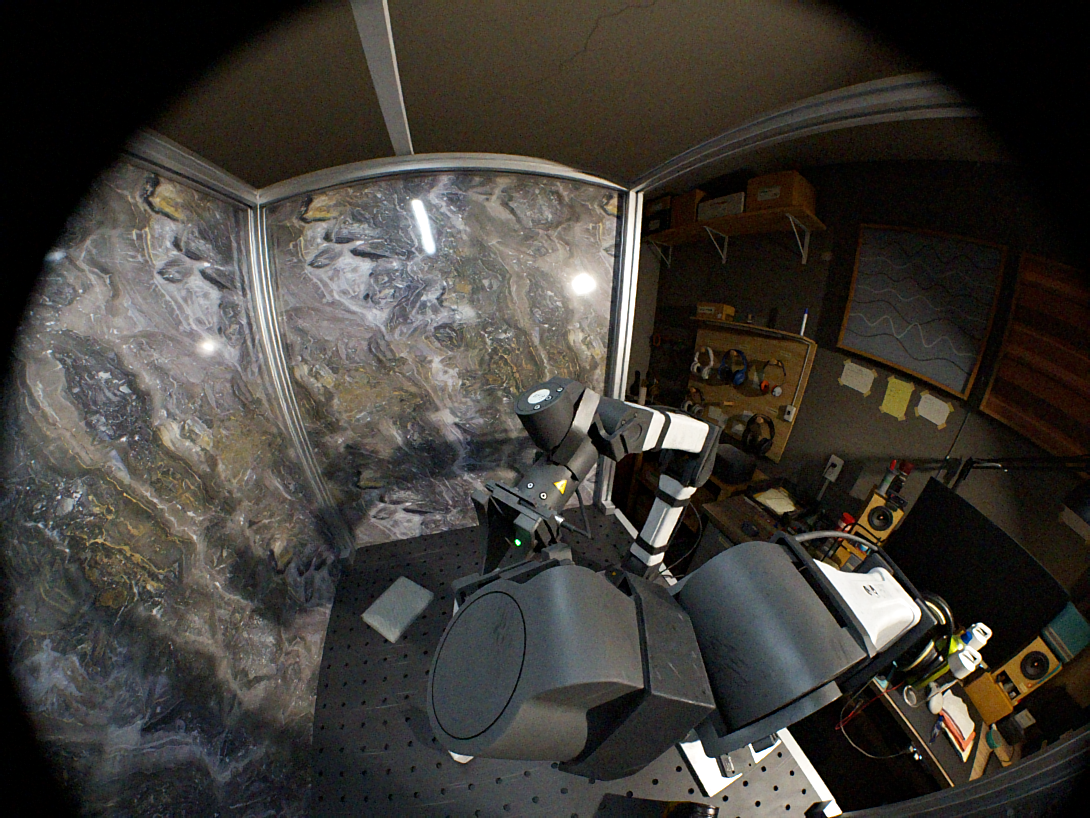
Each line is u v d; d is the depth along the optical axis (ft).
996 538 0.925
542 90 1.242
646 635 0.266
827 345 2.868
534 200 1.438
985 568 1.028
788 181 1.703
